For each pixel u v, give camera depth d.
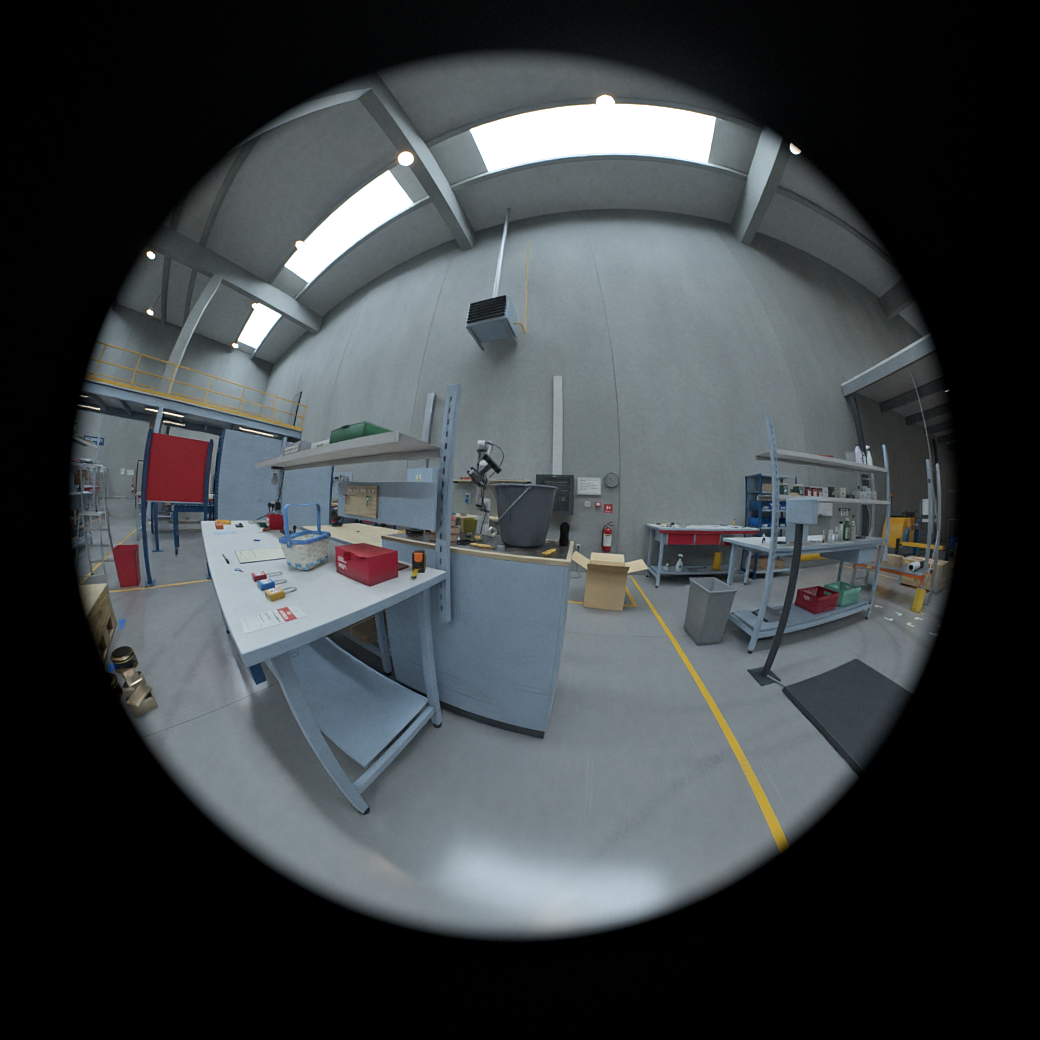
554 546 1.022
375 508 0.870
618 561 2.648
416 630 0.934
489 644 0.825
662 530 2.740
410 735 0.573
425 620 0.775
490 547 0.896
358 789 0.267
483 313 3.619
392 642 0.983
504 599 0.816
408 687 0.965
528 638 0.781
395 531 1.635
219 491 1.398
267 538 0.810
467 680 0.848
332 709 0.551
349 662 0.892
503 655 0.806
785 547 0.973
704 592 1.394
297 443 0.898
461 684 0.856
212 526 0.706
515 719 0.772
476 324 3.666
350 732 0.477
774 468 1.009
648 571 3.280
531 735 0.753
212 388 6.123
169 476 0.783
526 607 0.790
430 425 4.663
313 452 0.783
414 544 0.945
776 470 1.003
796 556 0.742
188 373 4.167
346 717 0.542
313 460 1.097
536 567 0.788
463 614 0.863
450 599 0.883
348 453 0.927
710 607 1.307
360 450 0.870
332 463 1.108
